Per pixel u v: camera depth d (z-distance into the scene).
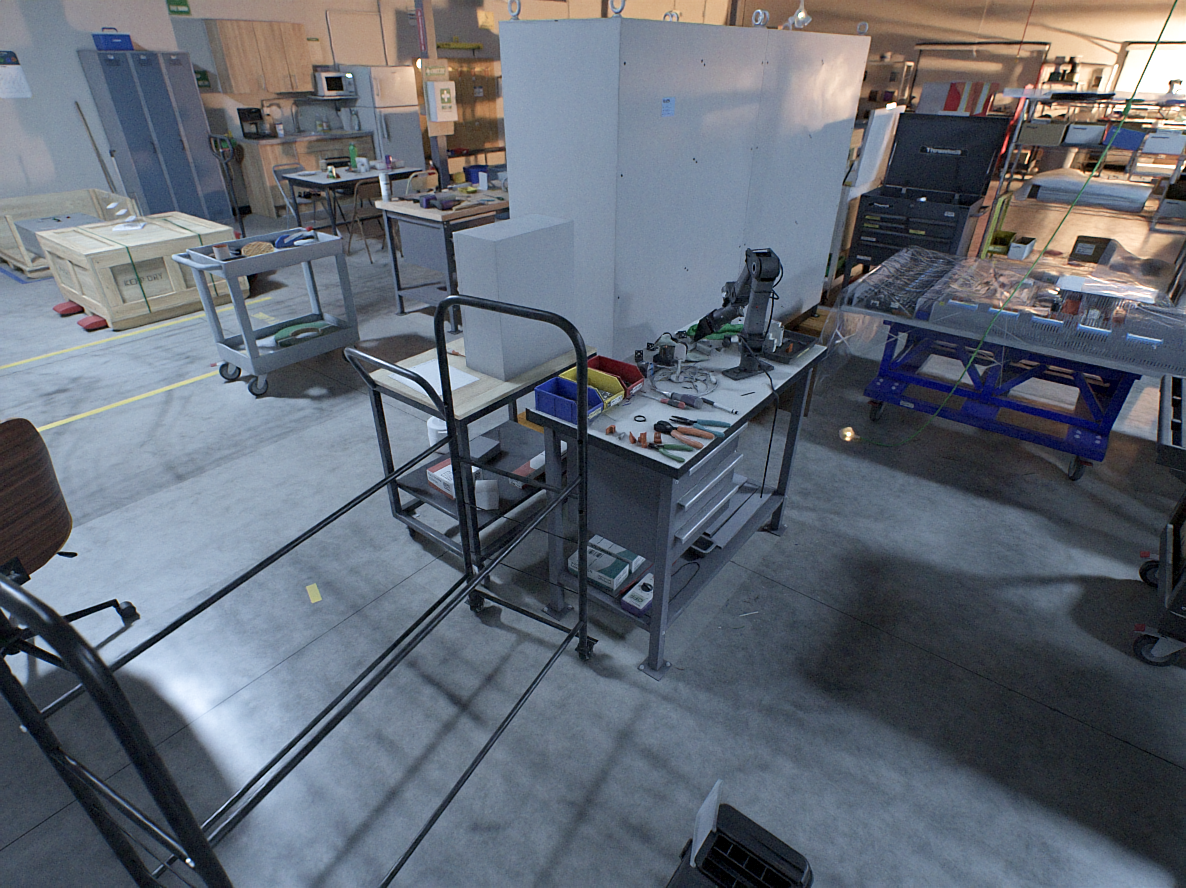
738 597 2.581
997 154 4.878
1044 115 12.034
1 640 2.132
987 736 2.061
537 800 1.873
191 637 2.382
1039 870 1.722
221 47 7.521
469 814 1.836
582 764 1.969
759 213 3.704
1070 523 3.011
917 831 1.806
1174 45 11.532
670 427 1.925
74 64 6.778
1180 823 1.831
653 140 2.686
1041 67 12.632
